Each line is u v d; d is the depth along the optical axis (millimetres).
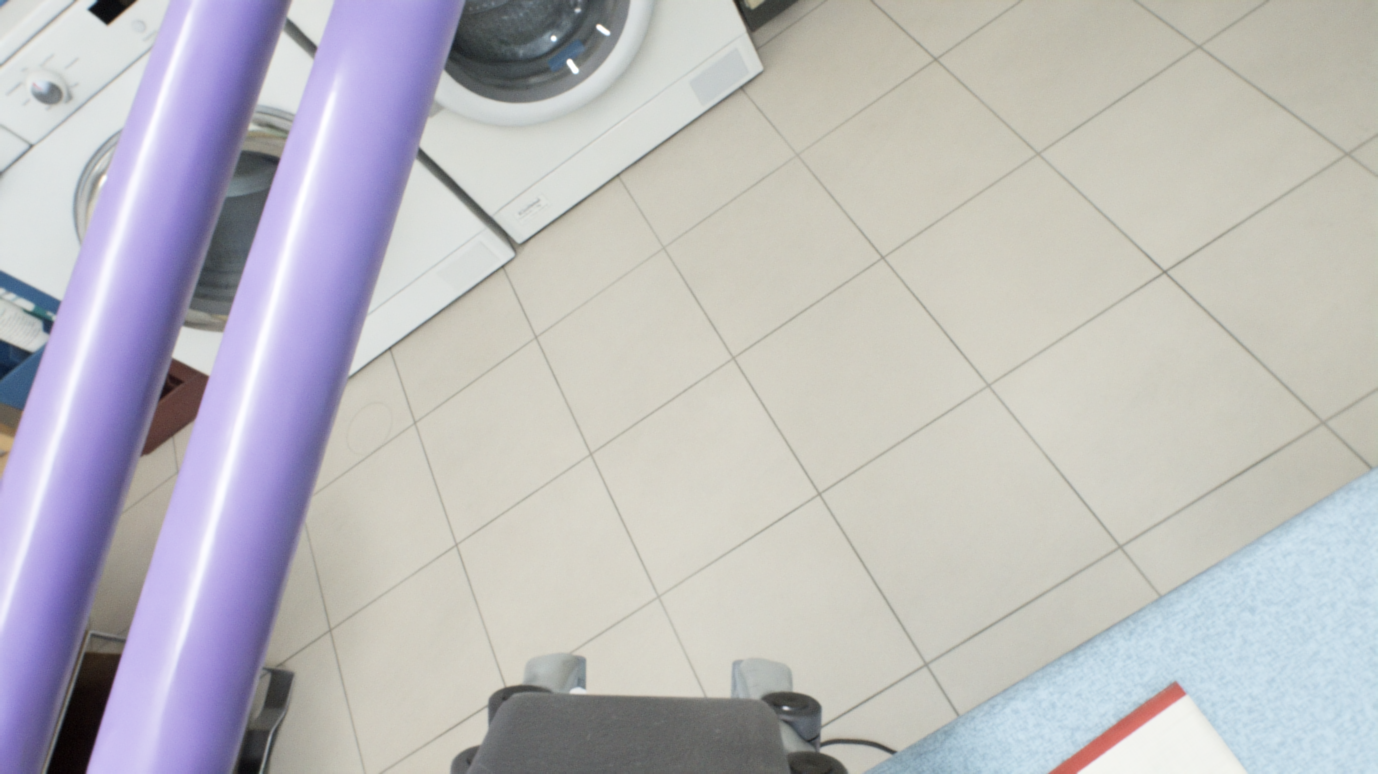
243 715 124
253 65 155
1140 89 1416
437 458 1699
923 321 1409
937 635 1218
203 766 118
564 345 1683
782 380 1468
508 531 1568
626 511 1489
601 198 1795
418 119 134
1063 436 1254
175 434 2050
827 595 1300
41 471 138
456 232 1696
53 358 141
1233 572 332
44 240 1366
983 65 1554
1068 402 1270
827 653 1267
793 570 1335
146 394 148
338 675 1593
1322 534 325
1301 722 306
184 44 147
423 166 1559
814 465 1387
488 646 1493
